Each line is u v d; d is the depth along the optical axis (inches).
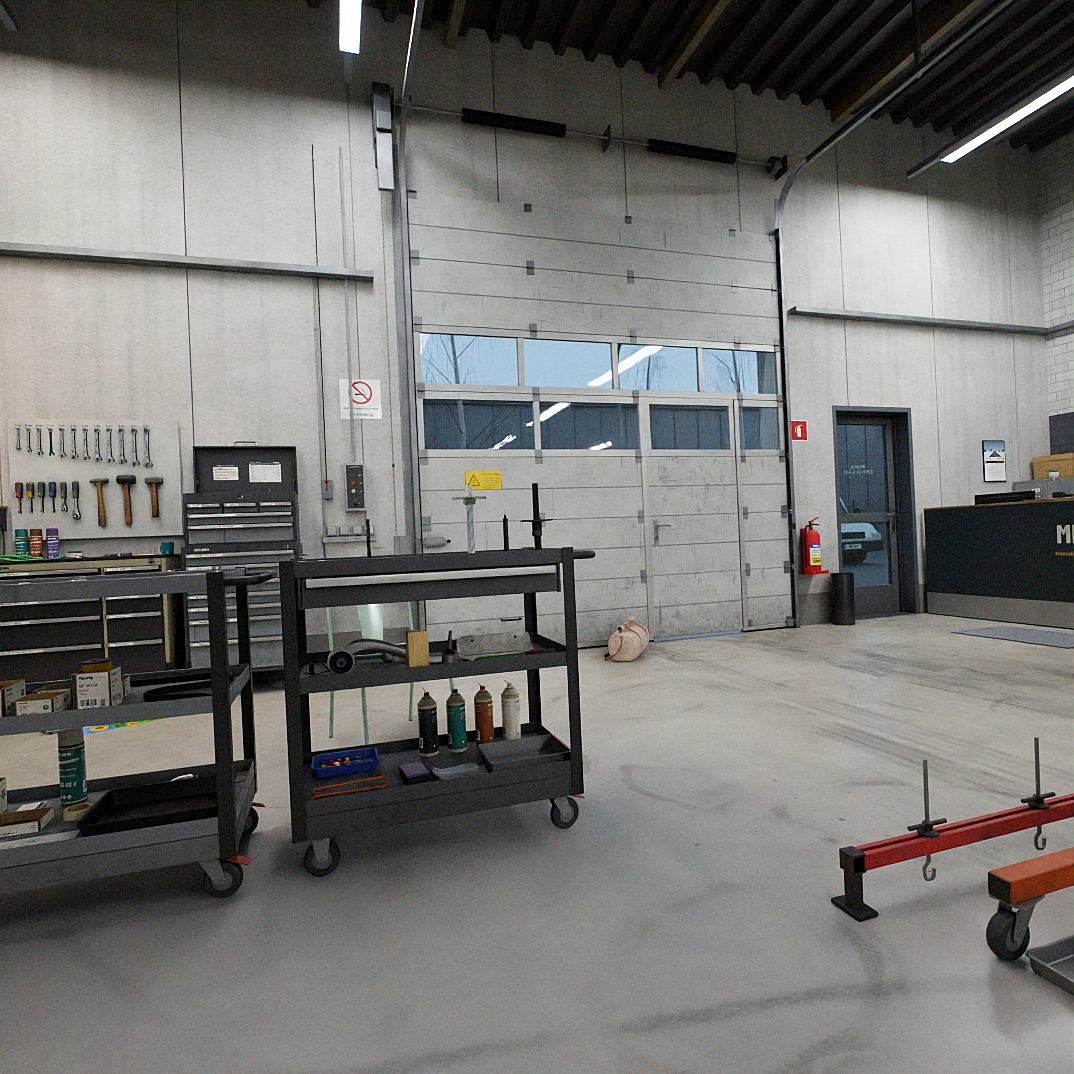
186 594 157.72
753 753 104.09
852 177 246.33
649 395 216.30
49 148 166.23
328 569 69.69
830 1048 44.31
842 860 60.55
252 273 180.99
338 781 78.41
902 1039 44.76
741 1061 43.60
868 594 255.78
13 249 160.36
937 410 258.18
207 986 53.55
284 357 183.36
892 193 252.32
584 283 209.54
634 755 105.75
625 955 55.34
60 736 74.02
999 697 129.73
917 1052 43.57
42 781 105.14
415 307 192.75
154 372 173.25
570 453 207.42
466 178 200.08
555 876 68.91
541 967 54.27
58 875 61.26
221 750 65.64
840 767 96.26
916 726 113.86
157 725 137.18
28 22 164.98
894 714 121.65
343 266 188.56
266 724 134.42
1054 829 73.85
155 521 171.93
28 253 162.57
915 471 254.24
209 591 65.46
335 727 129.99
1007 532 221.22
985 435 266.07
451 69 198.98
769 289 231.54
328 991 52.39
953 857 68.85
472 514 80.75
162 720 141.18
